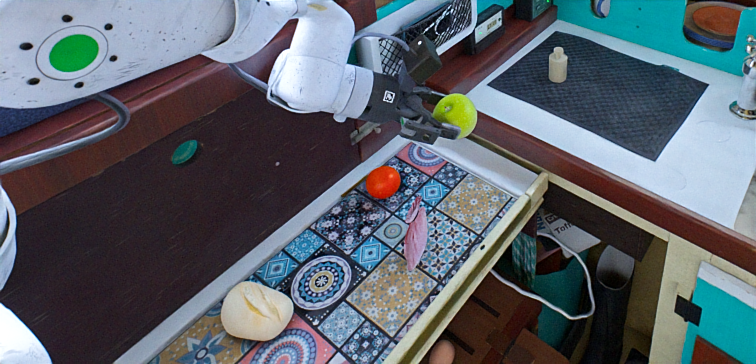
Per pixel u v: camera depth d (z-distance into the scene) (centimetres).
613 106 114.1
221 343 77.2
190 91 72.4
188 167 76.0
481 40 125.5
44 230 64.7
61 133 64.0
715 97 117.1
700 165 99.6
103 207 68.6
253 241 89.2
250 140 83.0
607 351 145.5
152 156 71.5
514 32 133.4
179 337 78.4
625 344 159.3
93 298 71.3
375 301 81.4
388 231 92.1
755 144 104.4
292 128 89.0
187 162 76.6
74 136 63.4
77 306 70.2
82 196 66.4
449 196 98.3
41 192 62.6
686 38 134.3
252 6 49.8
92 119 65.9
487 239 88.5
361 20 94.1
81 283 69.6
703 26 132.2
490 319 109.1
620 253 145.8
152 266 76.0
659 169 98.8
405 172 103.6
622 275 148.4
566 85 120.7
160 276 77.4
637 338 160.8
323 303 81.4
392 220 94.0
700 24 133.2
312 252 89.0
